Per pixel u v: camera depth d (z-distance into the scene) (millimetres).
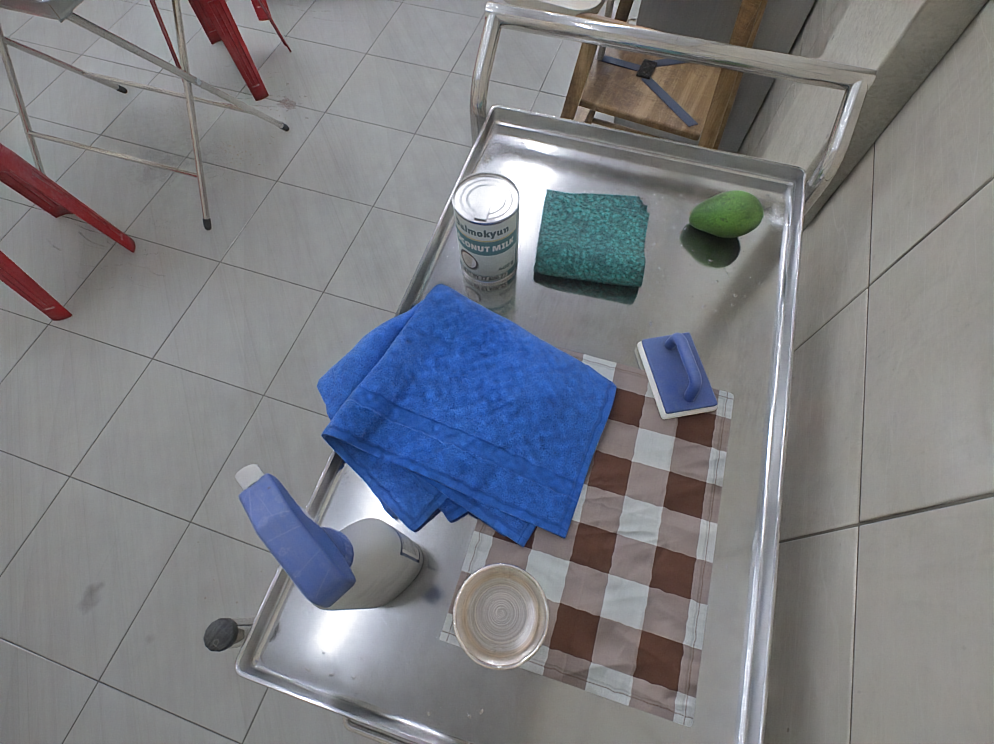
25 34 2212
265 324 1588
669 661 453
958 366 422
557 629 464
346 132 1945
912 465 440
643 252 606
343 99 2025
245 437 1432
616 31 640
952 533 377
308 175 1852
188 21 2244
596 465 528
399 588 451
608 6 1160
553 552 492
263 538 265
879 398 515
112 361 1535
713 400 537
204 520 1337
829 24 1088
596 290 620
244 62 1910
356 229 1745
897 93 638
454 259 641
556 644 459
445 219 651
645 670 450
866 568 458
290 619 469
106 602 1254
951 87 557
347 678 449
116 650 1212
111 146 1921
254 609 1246
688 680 446
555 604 473
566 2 1051
